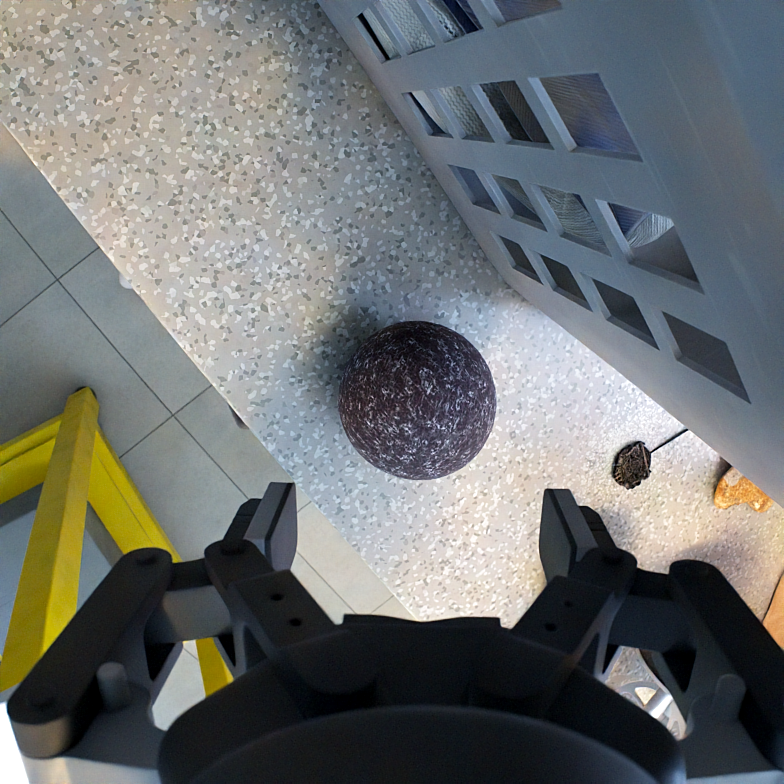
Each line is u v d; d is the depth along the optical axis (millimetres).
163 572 145
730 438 192
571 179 173
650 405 405
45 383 1120
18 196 1024
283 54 280
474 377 287
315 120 293
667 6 92
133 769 102
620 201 156
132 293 1133
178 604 149
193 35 265
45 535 652
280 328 314
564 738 73
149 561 148
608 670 149
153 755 104
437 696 112
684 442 424
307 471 339
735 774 101
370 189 311
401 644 126
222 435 1258
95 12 249
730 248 124
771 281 118
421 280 332
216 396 1234
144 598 135
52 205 1047
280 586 133
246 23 271
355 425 289
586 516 187
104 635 123
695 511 446
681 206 131
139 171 274
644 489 423
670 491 432
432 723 71
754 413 164
